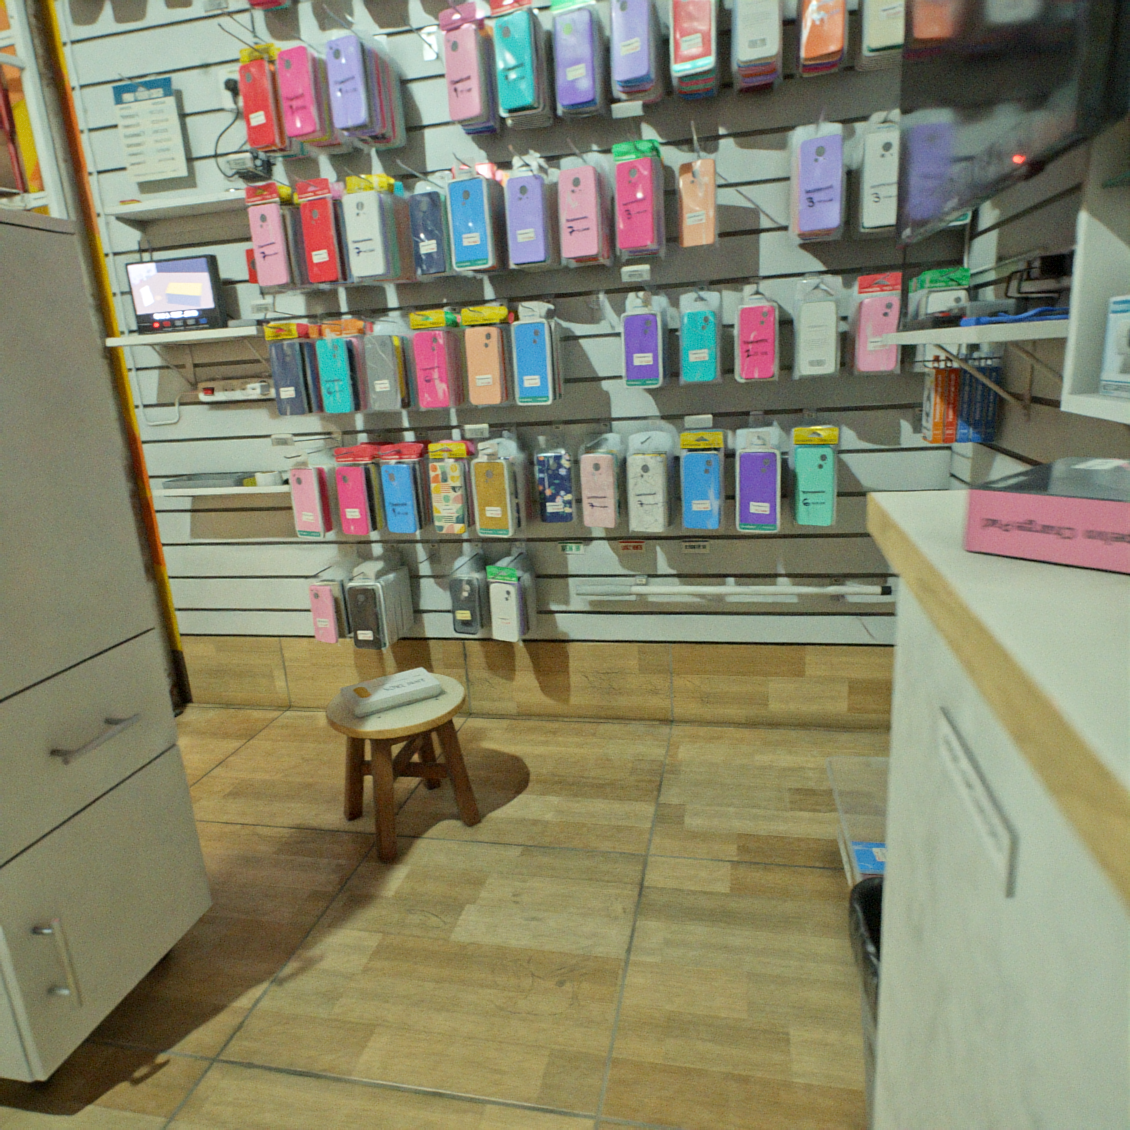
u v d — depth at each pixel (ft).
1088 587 1.027
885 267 5.742
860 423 6.020
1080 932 0.808
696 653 6.786
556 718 7.206
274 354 6.173
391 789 5.253
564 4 5.307
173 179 6.678
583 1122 3.388
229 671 7.890
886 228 5.210
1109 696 0.724
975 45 2.836
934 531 1.370
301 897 4.970
